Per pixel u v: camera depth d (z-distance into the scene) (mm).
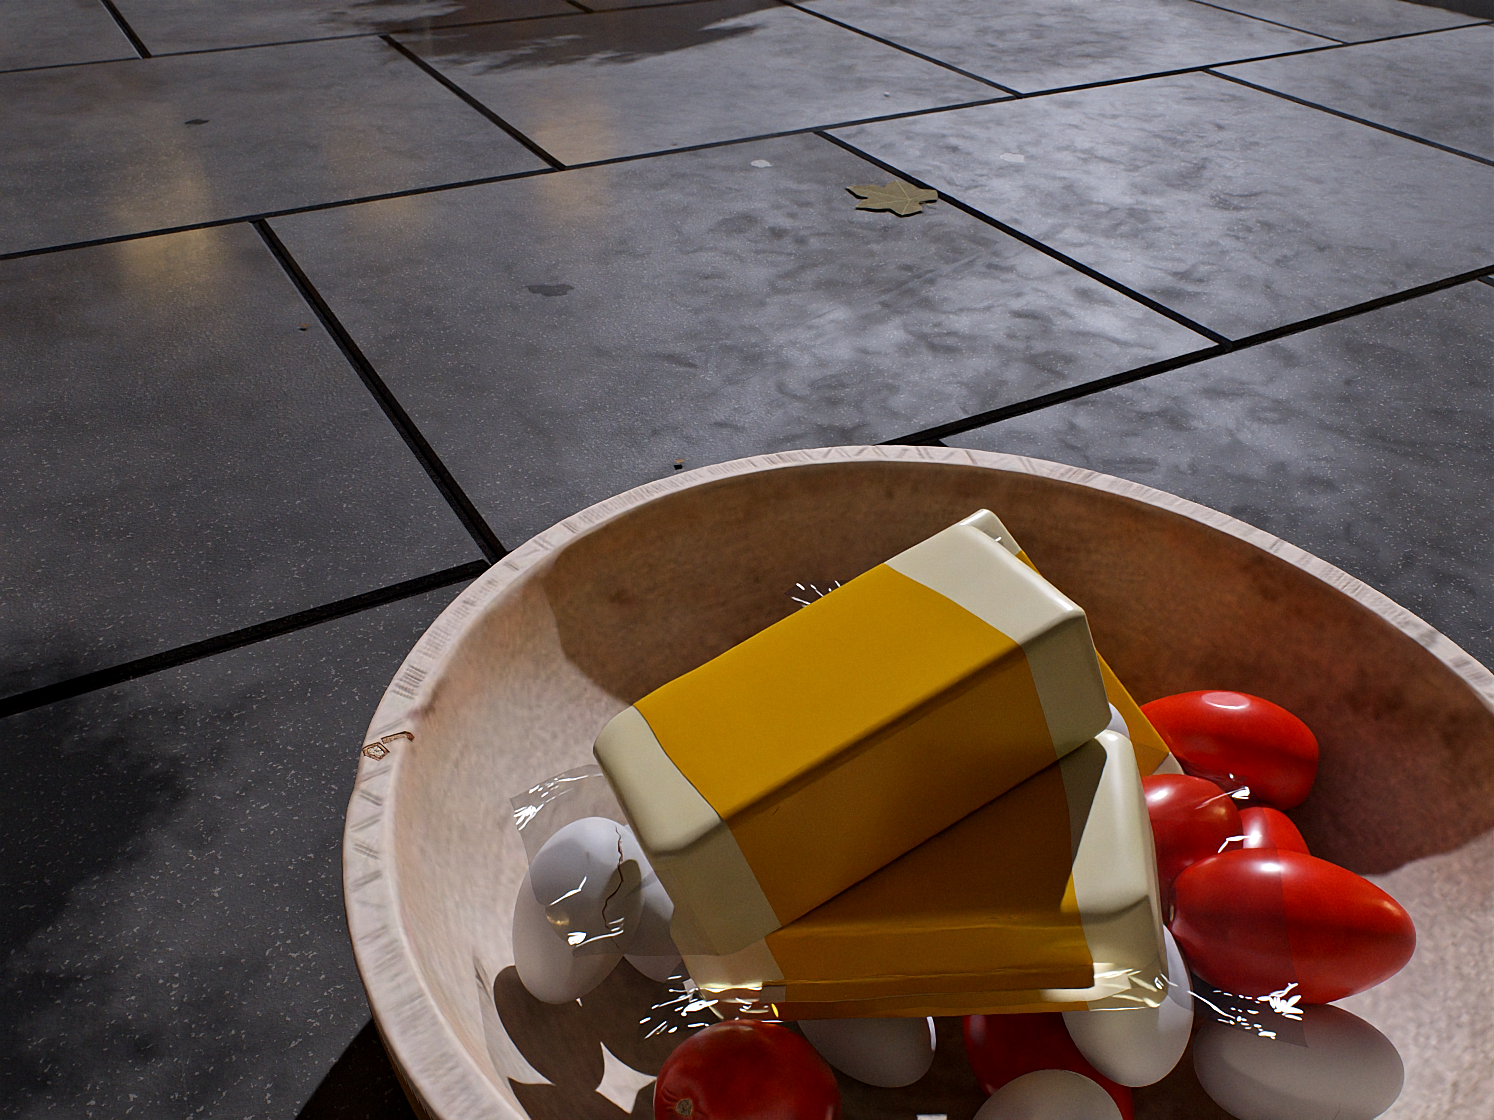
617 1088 402
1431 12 1942
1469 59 1706
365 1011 478
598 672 533
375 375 894
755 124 1390
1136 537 568
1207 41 1751
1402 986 434
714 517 572
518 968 404
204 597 681
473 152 1287
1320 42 1764
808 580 588
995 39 1728
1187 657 555
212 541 723
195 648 650
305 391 870
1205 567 553
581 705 521
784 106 1448
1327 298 1047
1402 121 1462
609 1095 397
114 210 1133
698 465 805
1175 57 1674
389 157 1268
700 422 850
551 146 1311
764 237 1121
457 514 762
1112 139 1381
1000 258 1096
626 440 828
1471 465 830
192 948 499
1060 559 583
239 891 522
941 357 938
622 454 813
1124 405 885
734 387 891
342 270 1038
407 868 397
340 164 1248
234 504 755
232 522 739
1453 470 824
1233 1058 391
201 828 549
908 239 1126
